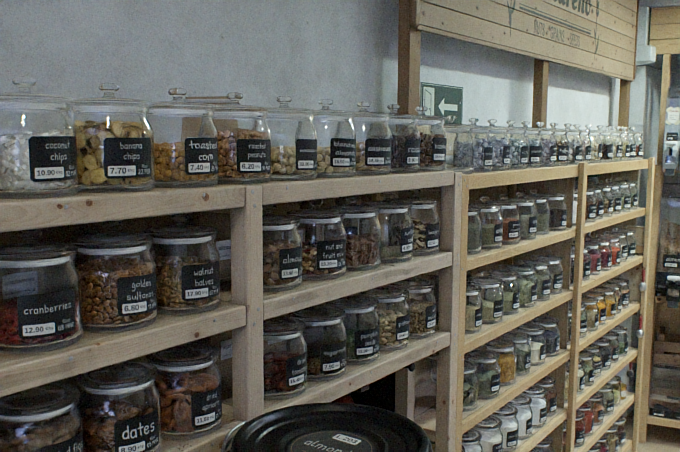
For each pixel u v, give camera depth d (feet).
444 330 6.800
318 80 6.847
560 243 10.021
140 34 5.178
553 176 8.991
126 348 3.782
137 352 3.842
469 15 8.371
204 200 4.143
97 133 3.752
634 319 15.758
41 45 4.579
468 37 8.355
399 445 4.132
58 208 3.404
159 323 4.058
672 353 14.863
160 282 4.253
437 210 8.708
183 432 4.337
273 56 6.319
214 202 4.207
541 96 10.447
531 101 11.036
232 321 4.404
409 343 6.377
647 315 14.219
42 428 3.632
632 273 13.162
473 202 9.475
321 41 6.838
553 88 11.730
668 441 14.607
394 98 7.936
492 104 9.941
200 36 5.631
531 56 9.878
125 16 5.065
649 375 14.331
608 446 12.691
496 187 10.015
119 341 3.743
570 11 10.968
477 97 9.557
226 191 4.278
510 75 10.344
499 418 9.048
